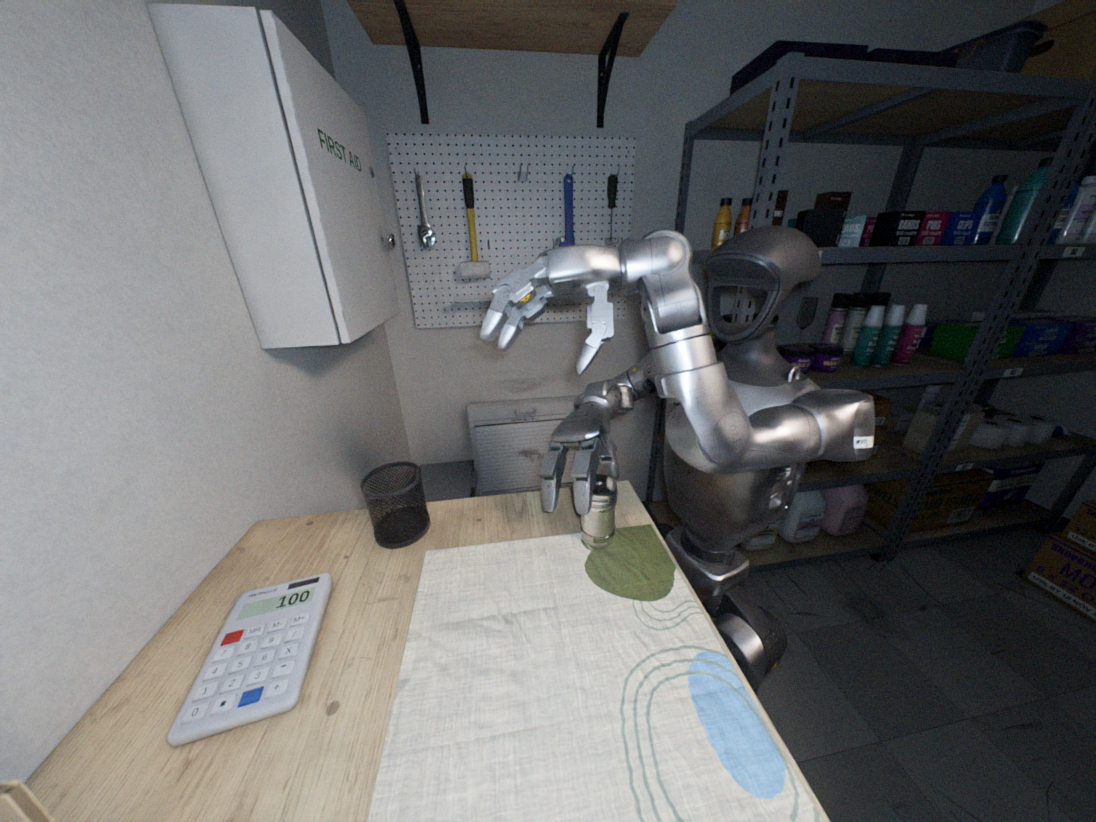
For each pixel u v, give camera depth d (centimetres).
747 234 42.9
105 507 35.1
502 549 48.8
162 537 40.6
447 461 150.5
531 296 35.0
